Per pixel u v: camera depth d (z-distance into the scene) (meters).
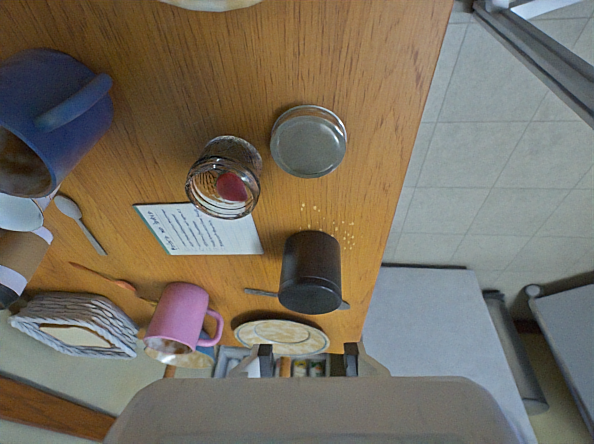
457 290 1.532
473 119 1.033
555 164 1.136
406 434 0.141
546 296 1.812
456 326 1.411
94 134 0.253
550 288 1.746
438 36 0.214
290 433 0.144
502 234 1.445
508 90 0.953
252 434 0.146
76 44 0.240
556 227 1.379
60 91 0.222
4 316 0.573
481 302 1.482
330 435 0.143
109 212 0.393
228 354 1.794
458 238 1.493
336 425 0.147
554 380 1.814
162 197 0.363
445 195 1.295
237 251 0.427
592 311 1.475
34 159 0.259
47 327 0.578
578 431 1.645
